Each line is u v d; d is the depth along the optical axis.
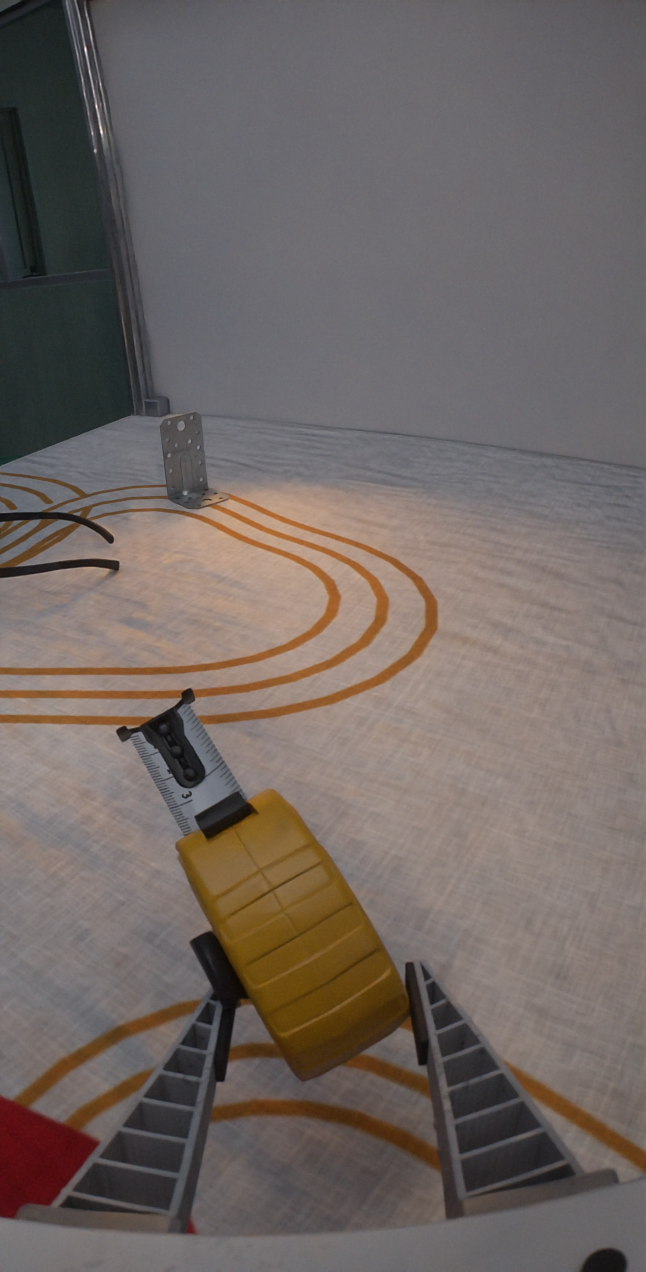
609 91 0.537
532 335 0.723
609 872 0.263
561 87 0.577
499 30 0.598
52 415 2.820
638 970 0.212
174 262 1.087
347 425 0.968
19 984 0.301
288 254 0.938
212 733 0.444
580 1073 0.185
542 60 0.578
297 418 1.027
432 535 0.628
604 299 0.639
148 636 0.567
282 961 0.141
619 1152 0.148
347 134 0.801
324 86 0.793
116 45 0.993
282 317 0.984
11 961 0.314
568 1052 0.195
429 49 0.671
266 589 0.600
